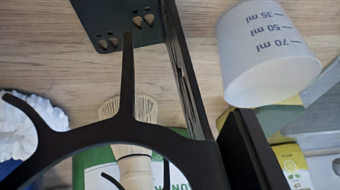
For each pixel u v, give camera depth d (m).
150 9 0.203
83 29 0.214
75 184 0.343
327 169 0.671
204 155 0.078
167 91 0.312
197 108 0.097
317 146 0.607
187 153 0.078
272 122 0.353
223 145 0.106
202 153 0.078
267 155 0.088
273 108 0.324
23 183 0.083
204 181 0.074
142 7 0.200
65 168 0.466
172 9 0.113
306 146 0.593
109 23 0.207
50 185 0.529
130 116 0.085
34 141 0.300
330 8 0.242
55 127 0.285
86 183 0.333
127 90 0.089
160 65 0.269
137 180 0.276
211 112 0.378
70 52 0.233
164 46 0.246
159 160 0.361
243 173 0.091
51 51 0.228
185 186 0.357
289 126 0.524
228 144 0.102
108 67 0.258
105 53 0.235
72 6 0.189
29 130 0.267
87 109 0.316
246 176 0.089
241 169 0.092
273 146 0.540
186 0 0.207
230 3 0.217
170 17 0.120
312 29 0.262
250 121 0.097
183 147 0.079
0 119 0.250
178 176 0.359
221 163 0.080
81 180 0.337
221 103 0.360
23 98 0.261
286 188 0.080
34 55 0.229
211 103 0.356
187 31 0.235
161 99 0.325
